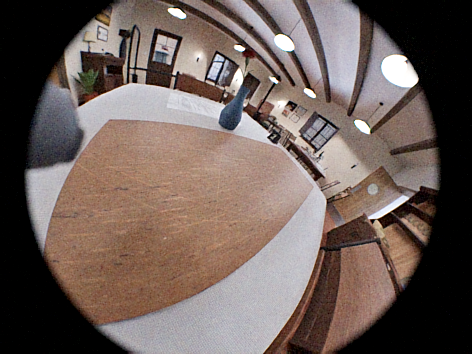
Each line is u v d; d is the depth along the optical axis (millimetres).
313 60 1259
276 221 124
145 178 80
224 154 175
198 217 84
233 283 56
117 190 57
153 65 1842
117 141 82
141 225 55
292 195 196
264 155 269
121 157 75
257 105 5088
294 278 69
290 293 55
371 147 1476
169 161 108
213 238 77
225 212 101
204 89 519
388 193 861
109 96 119
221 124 267
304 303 75
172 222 70
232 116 244
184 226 72
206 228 80
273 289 58
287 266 81
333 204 2088
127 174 71
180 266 50
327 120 2583
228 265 65
